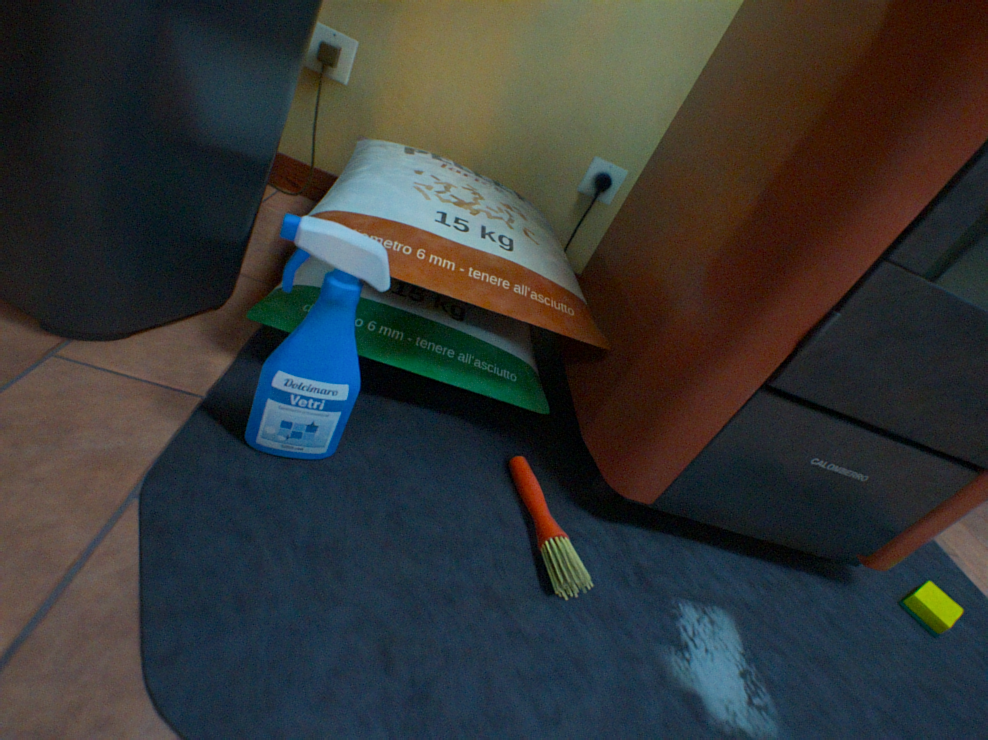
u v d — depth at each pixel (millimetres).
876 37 458
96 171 458
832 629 695
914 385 559
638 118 1109
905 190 438
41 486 428
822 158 480
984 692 720
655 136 1131
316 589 449
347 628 433
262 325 729
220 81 491
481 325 762
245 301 754
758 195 535
